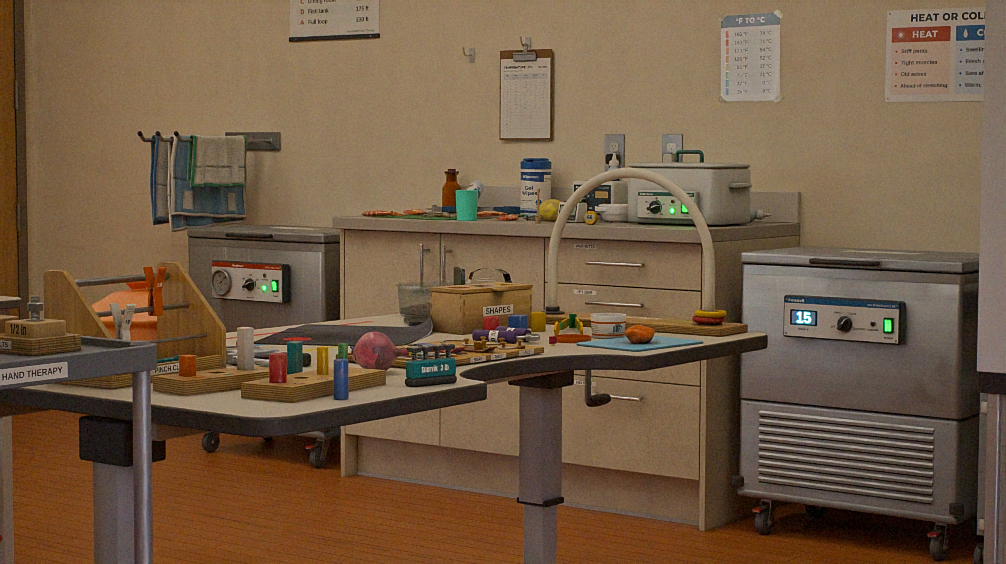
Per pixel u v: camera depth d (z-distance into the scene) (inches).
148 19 294.65
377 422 239.29
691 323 149.31
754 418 206.47
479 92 254.56
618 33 239.97
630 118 239.62
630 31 238.82
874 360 196.97
